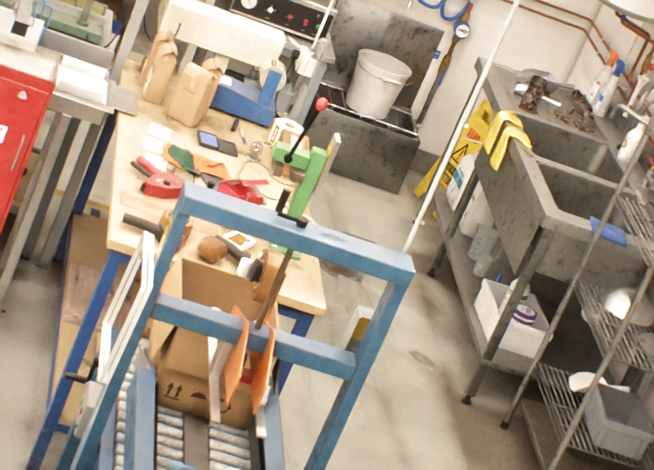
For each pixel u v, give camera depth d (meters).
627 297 7.267
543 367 7.801
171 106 6.843
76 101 6.617
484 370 7.671
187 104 6.807
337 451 6.960
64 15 7.267
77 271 6.942
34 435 6.267
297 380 7.343
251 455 5.334
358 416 7.270
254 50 7.287
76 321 6.597
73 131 7.183
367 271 4.986
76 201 7.364
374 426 7.247
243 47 7.279
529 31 9.784
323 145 9.448
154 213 6.036
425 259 8.954
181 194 4.923
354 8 9.660
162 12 7.275
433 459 7.192
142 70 7.046
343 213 9.076
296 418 7.066
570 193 8.040
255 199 6.164
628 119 8.821
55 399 5.964
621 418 7.347
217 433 5.454
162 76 6.867
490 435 7.559
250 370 5.120
